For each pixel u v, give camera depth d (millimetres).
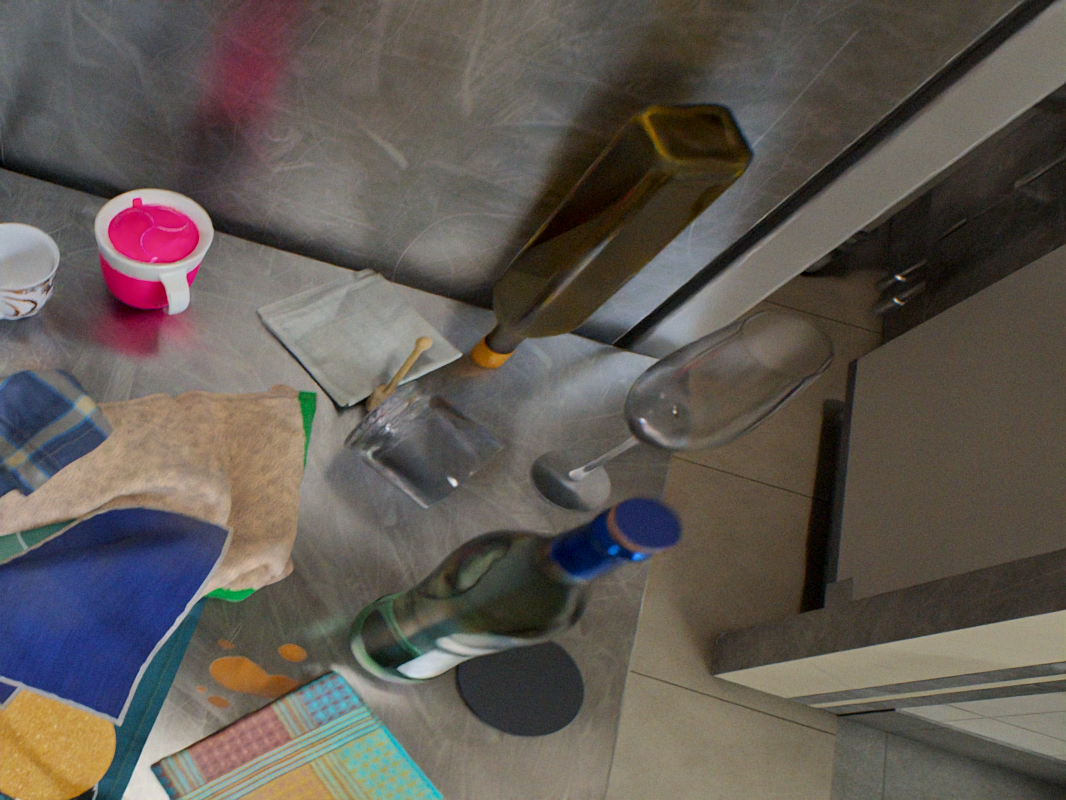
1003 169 1708
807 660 1389
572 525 683
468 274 749
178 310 688
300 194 723
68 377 639
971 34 460
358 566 656
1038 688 1226
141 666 609
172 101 673
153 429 644
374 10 552
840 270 2010
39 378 639
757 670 1495
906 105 520
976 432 1356
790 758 1532
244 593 620
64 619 602
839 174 563
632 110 560
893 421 1540
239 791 572
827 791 1513
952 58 474
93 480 615
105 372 711
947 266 1742
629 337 782
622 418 727
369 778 581
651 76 535
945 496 1361
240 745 582
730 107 538
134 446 619
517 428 716
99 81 677
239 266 765
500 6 524
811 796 1507
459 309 763
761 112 535
